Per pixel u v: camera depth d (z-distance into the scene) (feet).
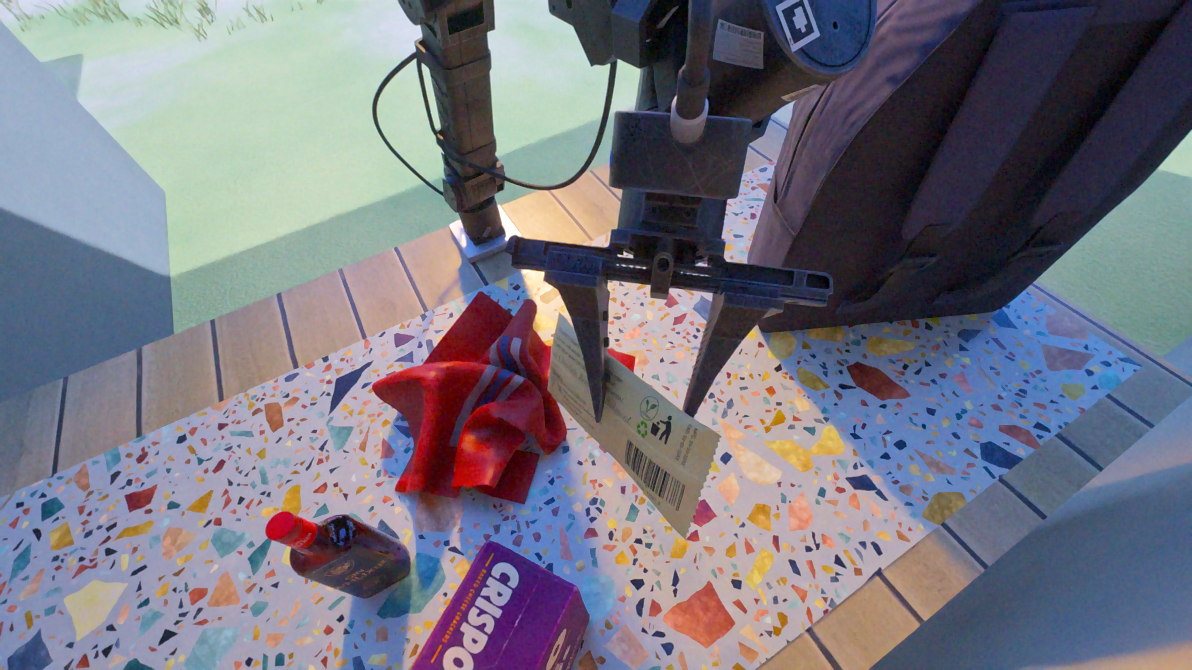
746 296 0.705
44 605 1.522
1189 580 1.262
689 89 0.403
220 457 1.793
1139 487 2.066
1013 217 1.521
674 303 2.114
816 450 1.684
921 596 1.410
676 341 1.993
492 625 0.815
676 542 1.531
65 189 4.932
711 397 1.830
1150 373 1.795
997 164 1.239
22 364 3.449
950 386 1.803
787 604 1.413
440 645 0.804
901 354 1.897
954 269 1.720
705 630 1.386
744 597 1.430
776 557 1.489
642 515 1.586
